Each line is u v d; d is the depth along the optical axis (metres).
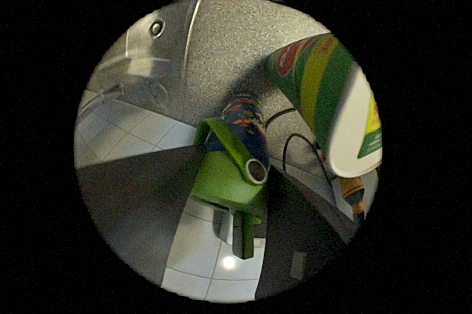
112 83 0.182
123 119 0.204
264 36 0.096
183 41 0.114
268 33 0.091
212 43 0.118
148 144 0.193
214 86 0.176
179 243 0.109
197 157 0.053
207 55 0.135
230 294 0.061
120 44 0.150
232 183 0.052
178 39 0.112
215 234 0.134
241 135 0.077
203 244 0.119
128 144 0.173
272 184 0.065
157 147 0.197
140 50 0.224
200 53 0.133
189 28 0.096
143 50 0.226
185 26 0.093
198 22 0.090
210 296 0.053
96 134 0.142
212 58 0.138
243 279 0.087
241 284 0.079
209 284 0.072
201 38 0.113
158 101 0.212
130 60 0.243
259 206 0.054
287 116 0.185
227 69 0.149
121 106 0.229
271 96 0.166
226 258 0.111
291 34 0.081
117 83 0.173
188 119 0.251
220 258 0.109
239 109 0.110
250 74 0.147
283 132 0.216
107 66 0.162
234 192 0.051
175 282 0.059
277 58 0.070
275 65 0.076
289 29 0.075
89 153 0.111
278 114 0.182
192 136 0.248
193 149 0.054
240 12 0.072
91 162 0.106
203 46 0.123
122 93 0.204
